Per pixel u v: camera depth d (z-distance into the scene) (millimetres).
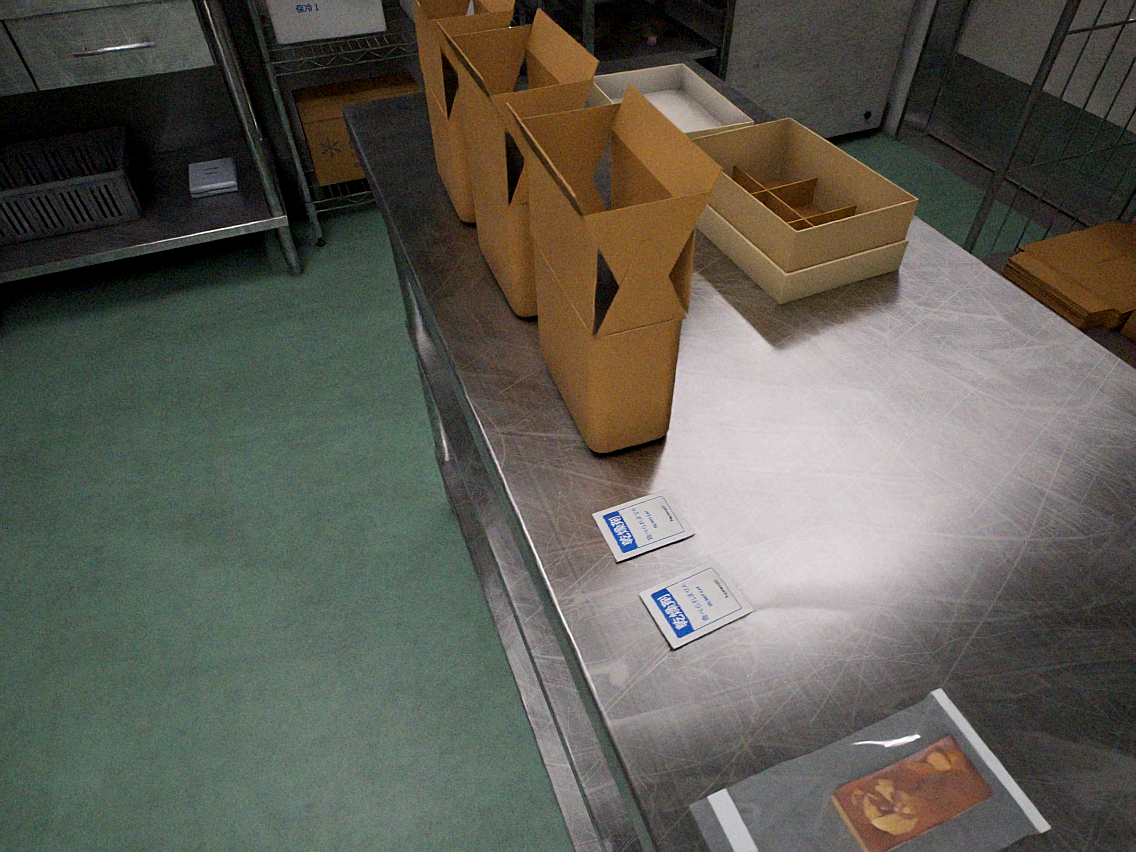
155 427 1745
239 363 1904
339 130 2166
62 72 1635
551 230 466
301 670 1306
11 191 1865
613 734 380
